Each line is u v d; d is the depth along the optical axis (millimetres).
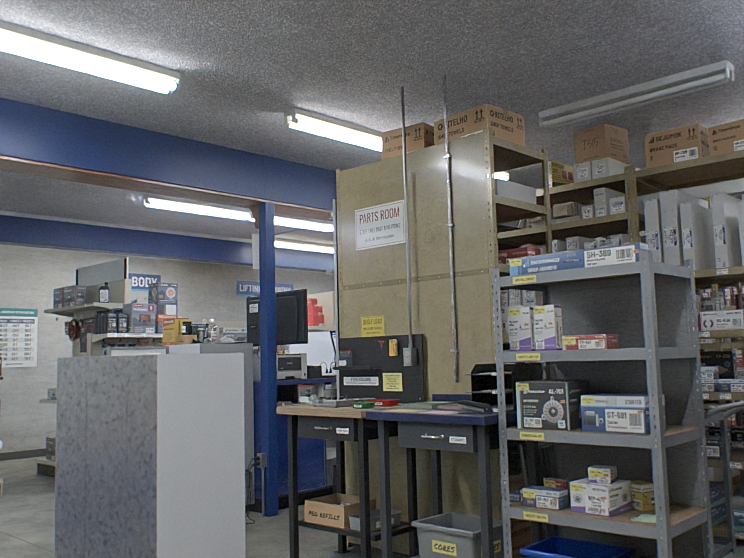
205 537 2434
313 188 6204
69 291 8079
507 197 4145
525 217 4576
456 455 4081
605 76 4368
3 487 7235
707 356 5083
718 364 5029
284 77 4250
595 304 3534
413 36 3751
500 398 3330
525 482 3868
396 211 4498
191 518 2384
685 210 4743
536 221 5482
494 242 4003
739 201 4517
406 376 4324
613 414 3004
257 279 12486
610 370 3461
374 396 4491
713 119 5243
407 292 4321
